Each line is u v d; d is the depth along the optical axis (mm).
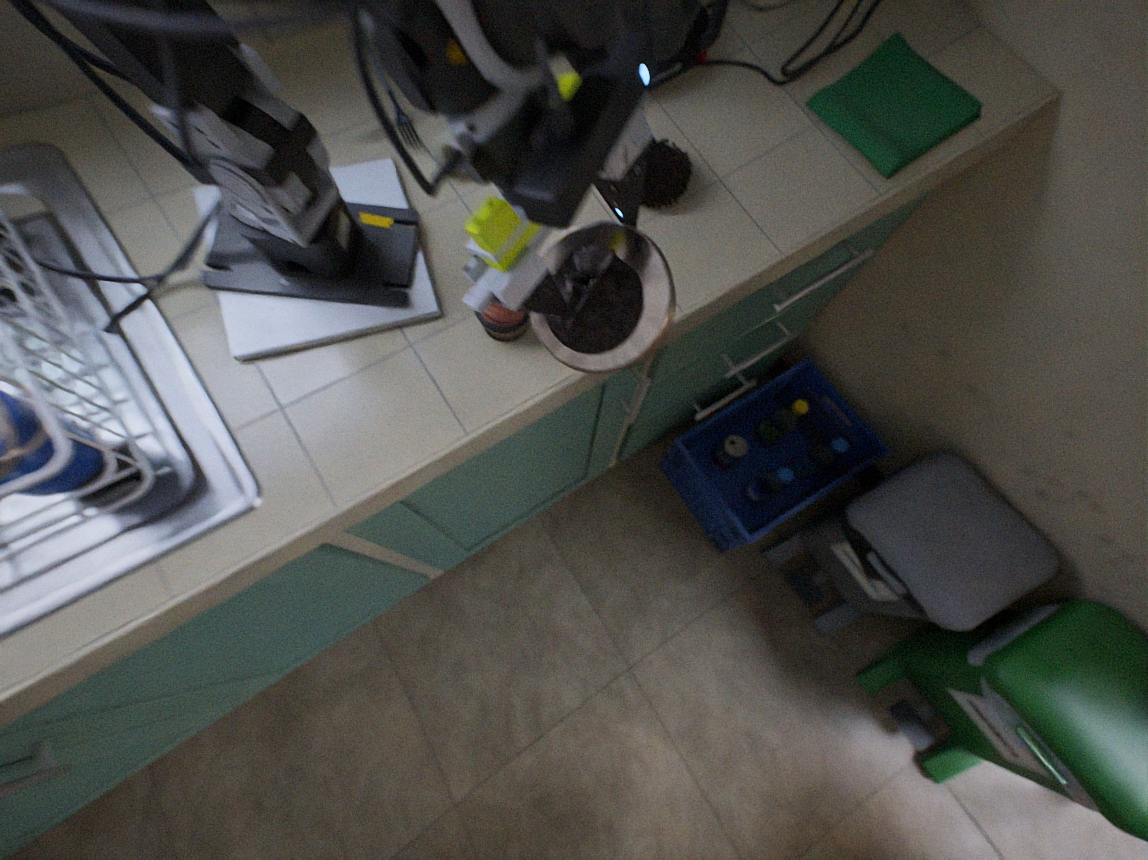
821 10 846
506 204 384
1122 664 1074
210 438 622
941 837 1334
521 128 365
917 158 772
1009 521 1145
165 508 604
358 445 627
